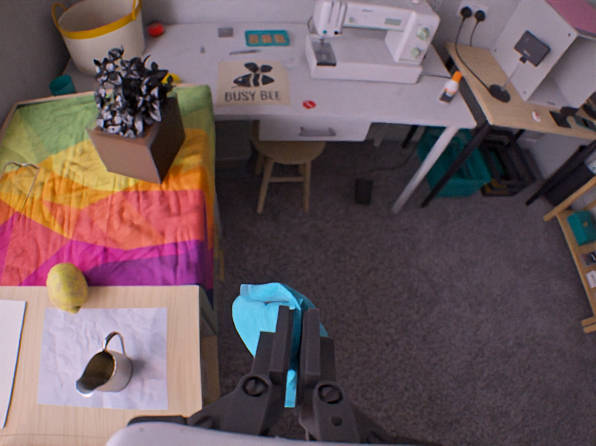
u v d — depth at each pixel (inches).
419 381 55.17
